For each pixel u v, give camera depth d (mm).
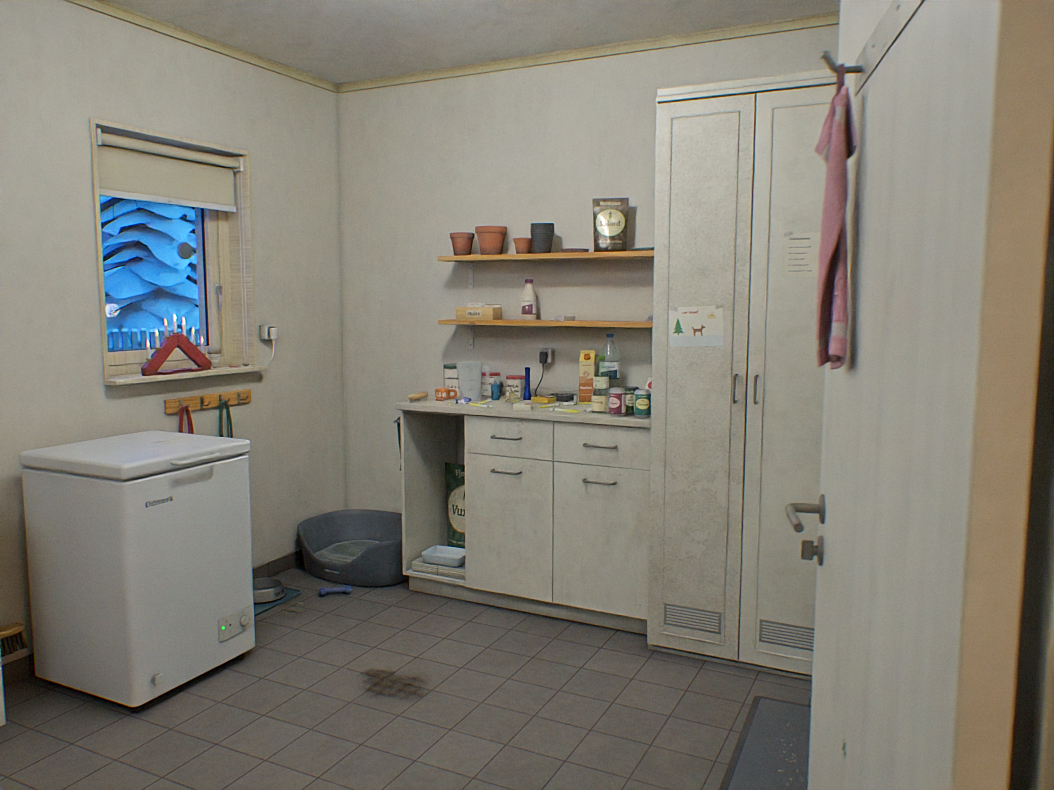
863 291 1075
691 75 3529
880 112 994
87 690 2805
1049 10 577
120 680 2720
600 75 3709
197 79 3553
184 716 2727
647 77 3615
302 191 4166
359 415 4506
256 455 3975
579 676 3019
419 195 4197
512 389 3788
